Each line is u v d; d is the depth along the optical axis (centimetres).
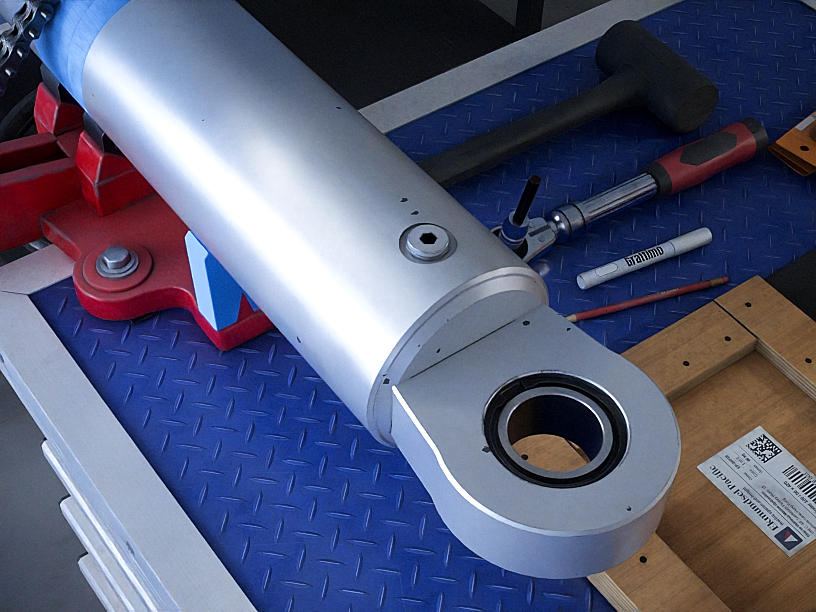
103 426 101.4
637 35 130.0
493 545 76.0
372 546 95.0
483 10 259.3
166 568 92.8
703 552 93.7
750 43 140.2
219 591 91.6
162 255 110.7
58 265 113.4
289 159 87.5
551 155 126.1
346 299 81.6
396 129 128.1
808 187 124.0
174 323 109.5
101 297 107.1
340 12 257.2
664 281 114.7
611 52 130.7
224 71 93.5
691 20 142.9
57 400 103.0
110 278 108.0
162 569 92.7
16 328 108.2
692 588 89.9
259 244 87.1
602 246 117.5
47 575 193.6
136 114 96.5
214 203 90.4
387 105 130.3
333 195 85.0
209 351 107.5
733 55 138.6
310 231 84.4
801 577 92.5
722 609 88.8
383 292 80.3
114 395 103.9
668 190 120.3
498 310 82.3
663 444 77.7
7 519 200.2
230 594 91.5
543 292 85.7
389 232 82.4
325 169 86.4
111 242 111.1
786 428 101.9
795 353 105.3
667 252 115.5
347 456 100.5
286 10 257.2
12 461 207.8
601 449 77.8
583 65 136.4
